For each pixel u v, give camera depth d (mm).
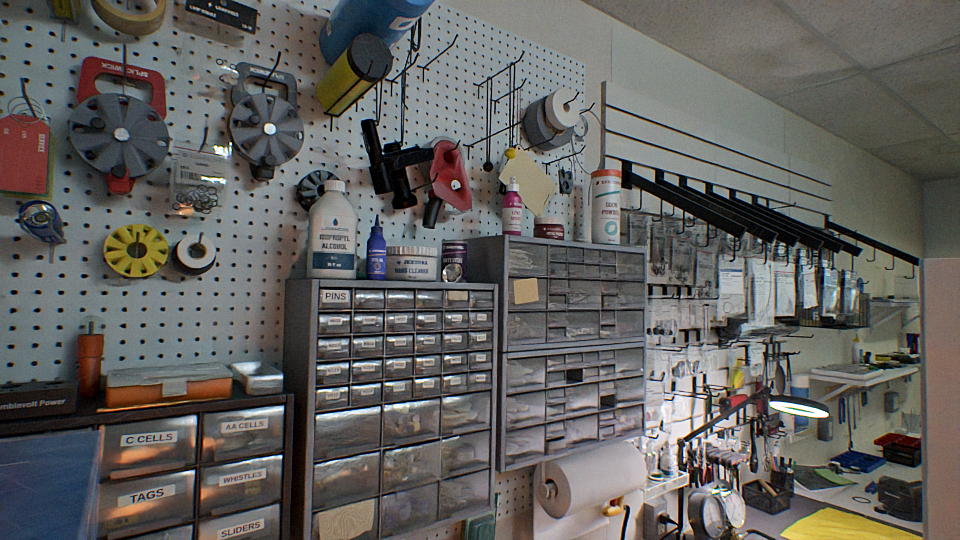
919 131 2479
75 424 593
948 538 617
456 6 1155
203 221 819
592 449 1208
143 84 773
